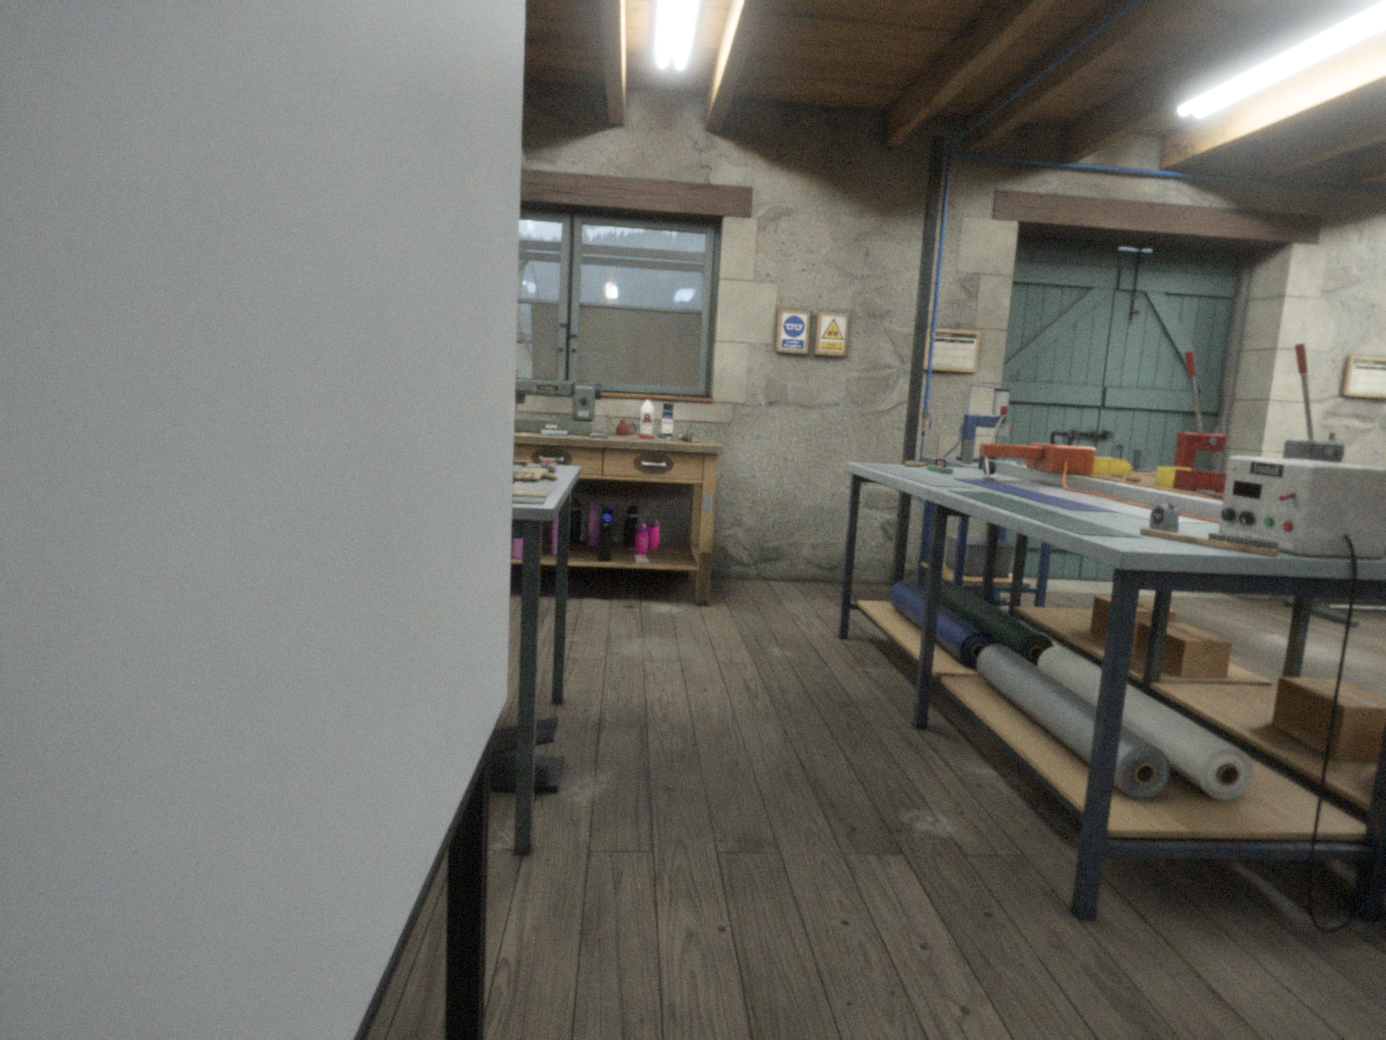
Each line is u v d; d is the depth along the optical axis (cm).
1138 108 432.3
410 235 51.7
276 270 33.3
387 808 52.6
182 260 26.6
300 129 34.9
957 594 372.5
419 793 60.6
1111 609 183.4
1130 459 580.8
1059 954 178.0
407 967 162.7
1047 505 256.6
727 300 504.2
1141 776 210.3
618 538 520.1
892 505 530.8
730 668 354.1
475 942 100.6
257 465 32.5
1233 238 524.4
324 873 42.0
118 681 24.3
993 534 405.9
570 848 208.2
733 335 507.5
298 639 37.3
